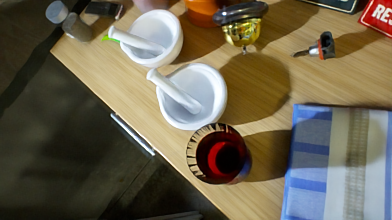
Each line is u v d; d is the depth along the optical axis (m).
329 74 0.366
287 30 0.407
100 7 0.545
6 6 1.822
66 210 1.115
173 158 0.404
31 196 0.922
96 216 1.329
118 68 0.493
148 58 0.453
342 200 0.303
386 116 0.316
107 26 0.537
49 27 1.960
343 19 0.384
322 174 0.317
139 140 0.551
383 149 0.310
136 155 1.324
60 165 0.956
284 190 0.335
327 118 0.336
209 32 0.452
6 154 0.758
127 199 1.342
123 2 0.543
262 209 0.342
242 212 0.349
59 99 0.792
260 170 0.358
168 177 1.306
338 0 0.378
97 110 0.931
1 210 0.853
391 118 0.313
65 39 0.566
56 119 0.823
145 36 0.464
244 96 0.397
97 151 1.067
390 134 0.310
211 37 0.448
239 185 0.361
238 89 0.403
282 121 0.368
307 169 0.322
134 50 0.445
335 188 0.309
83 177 1.091
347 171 0.312
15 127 0.732
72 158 0.976
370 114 0.322
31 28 2.020
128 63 0.489
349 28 0.377
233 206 0.355
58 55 0.558
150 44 0.436
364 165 0.309
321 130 0.334
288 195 0.319
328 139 0.329
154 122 0.434
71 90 0.804
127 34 0.427
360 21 0.371
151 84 0.458
